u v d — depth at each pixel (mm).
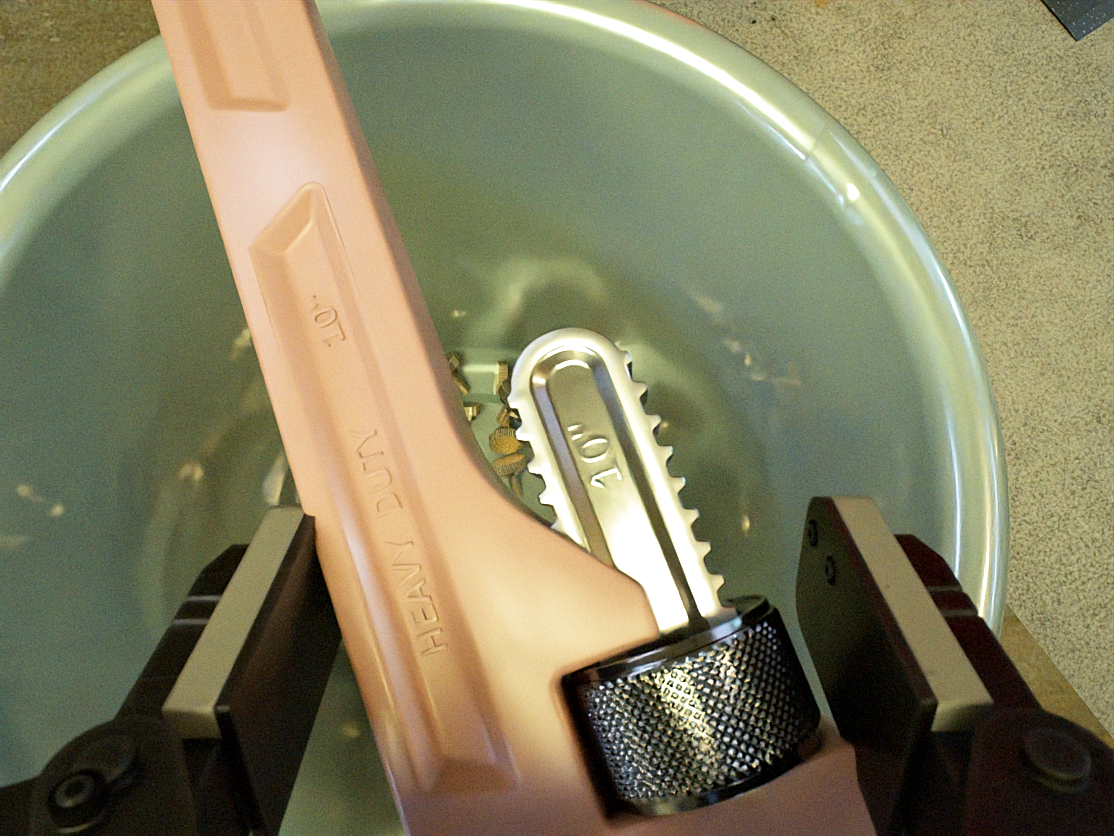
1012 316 1400
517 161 292
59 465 243
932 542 211
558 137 275
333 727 352
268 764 87
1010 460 1350
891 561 94
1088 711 466
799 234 244
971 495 207
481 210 327
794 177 230
